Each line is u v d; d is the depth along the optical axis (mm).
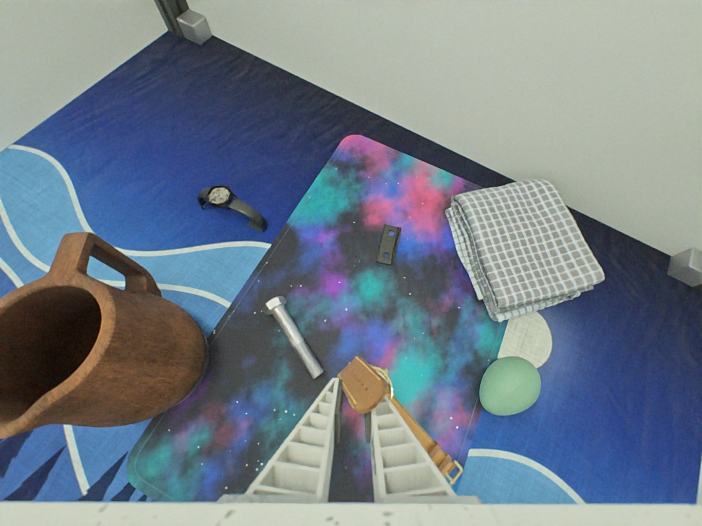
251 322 417
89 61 537
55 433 358
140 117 538
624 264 489
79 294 279
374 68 501
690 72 319
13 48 451
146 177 493
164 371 293
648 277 483
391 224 487
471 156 543
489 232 414
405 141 555
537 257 411
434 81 467
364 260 461
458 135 522
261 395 384
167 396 307
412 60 458
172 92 563
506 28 369
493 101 446
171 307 335
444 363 413
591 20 326
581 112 400
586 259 399
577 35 341
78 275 256
